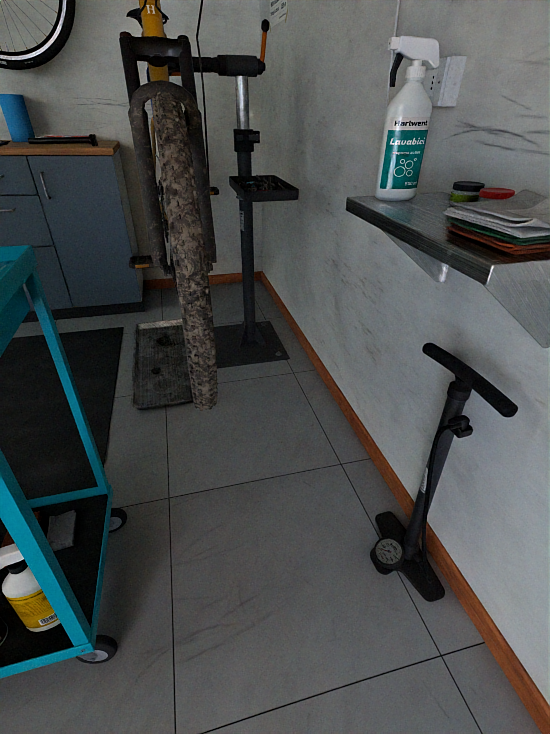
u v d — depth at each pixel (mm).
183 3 2073
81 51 2074
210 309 721
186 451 1488
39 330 2276
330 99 1437
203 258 686
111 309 2436
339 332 1633
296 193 1421
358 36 1199
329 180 1535
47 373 1905
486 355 850
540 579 795
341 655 944
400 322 1165
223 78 2275
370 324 1353
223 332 2259
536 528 786
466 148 833
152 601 1042
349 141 1334
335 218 1525
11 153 1858
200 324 714
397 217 703
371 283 1308
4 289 635
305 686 895
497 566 908
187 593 1058
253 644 961
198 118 964
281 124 2034
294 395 1782
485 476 904
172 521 1238
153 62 970
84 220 2091
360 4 1167
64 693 886
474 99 799
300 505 1290
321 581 1086
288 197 1421
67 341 2164
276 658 938
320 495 1324
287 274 2288
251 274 1948
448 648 960
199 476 1388
